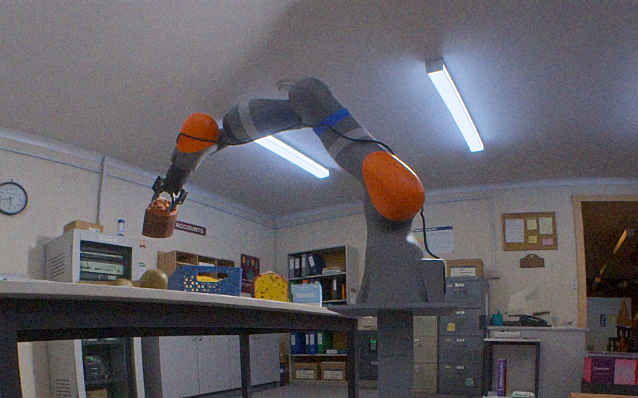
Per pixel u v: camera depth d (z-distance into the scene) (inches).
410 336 42.20
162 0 48.20
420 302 39.64
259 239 201.73
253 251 198.44
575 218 144.82
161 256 143.48
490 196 159.24
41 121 80.64
